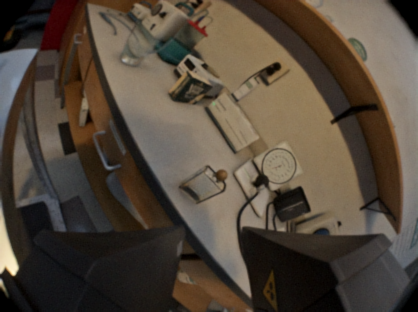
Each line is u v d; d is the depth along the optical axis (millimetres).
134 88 273
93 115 301
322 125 508
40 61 496
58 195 547
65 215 538
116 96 224
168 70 447
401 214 186
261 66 553
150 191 250
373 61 250
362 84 245
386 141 239
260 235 58
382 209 361
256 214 405
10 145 51
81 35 284
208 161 352
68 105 584
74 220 572
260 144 650
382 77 250
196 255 278
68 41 411
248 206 391
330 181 549
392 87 227
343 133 465
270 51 507
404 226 260
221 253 235
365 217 463
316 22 233
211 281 265
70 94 609
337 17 253
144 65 347
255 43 522
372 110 258
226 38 570
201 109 476
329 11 258
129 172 269
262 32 483
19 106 64
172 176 245
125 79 262
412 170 227
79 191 676
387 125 205
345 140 467
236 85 638
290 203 502
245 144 465
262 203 435
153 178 219
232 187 376
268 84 569
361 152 433
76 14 319
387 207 305
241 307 262
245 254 82
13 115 51
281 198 535
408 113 193
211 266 226
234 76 627
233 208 333
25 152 403
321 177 569
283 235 52
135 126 232
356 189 480
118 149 268
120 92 236
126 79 264
